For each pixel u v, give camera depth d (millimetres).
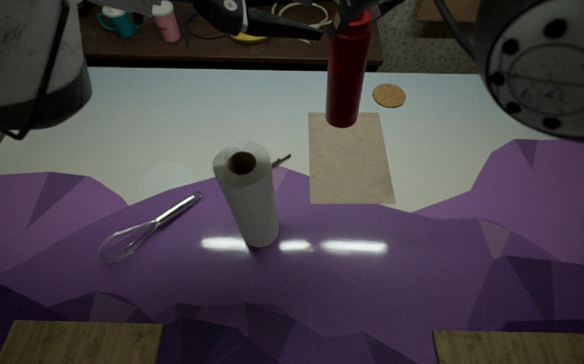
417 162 795
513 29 121
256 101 902
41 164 784
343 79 423
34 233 690
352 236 691
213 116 871
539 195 748
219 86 933
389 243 683
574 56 109
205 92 920
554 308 616
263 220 555
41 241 680
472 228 702
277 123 860
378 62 1025
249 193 452
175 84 937
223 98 908
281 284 636
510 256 670
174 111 880
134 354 560
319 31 350
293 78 954
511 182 766
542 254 672
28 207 722
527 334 581
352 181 764
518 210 726
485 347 569
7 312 605
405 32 1429
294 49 1043
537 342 574
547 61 116
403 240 687
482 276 647
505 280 643
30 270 648
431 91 928
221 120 864
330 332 591
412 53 1527
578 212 725
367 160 796
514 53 124
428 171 781
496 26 128
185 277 642
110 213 716
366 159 798
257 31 318
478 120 870
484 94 923
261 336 587
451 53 1521
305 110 885
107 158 795
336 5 1179
